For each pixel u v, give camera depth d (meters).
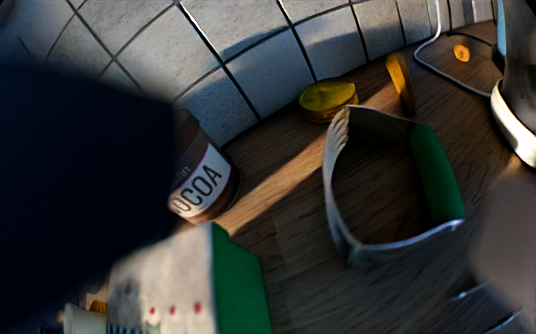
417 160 0.123
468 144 0.114
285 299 0.133
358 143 0.184
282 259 0.155
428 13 0.186
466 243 0.083
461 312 0.059
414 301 0.087
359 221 0.142
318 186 0.180
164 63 0.194
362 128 0.167
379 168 0.157
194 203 0.193
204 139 0.190
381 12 0.193
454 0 0.142
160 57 0.187
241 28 0.191
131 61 0.176
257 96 0.260
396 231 0.121
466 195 0.099
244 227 0.193
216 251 0.107
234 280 0.113
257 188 0.216
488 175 0.090
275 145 0.243
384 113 0.142
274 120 0.278
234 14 0.177
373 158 0.166
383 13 0.194
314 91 0.237
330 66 0.251
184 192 0.180
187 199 0.187
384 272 0.110
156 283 0.109
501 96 0.073
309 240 0.154
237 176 0.232
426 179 0.109
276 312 0.130
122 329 0.096
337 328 0.103
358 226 0.140
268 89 0.256
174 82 0.215
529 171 0.053
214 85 0.234
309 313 0.119
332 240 0.144
